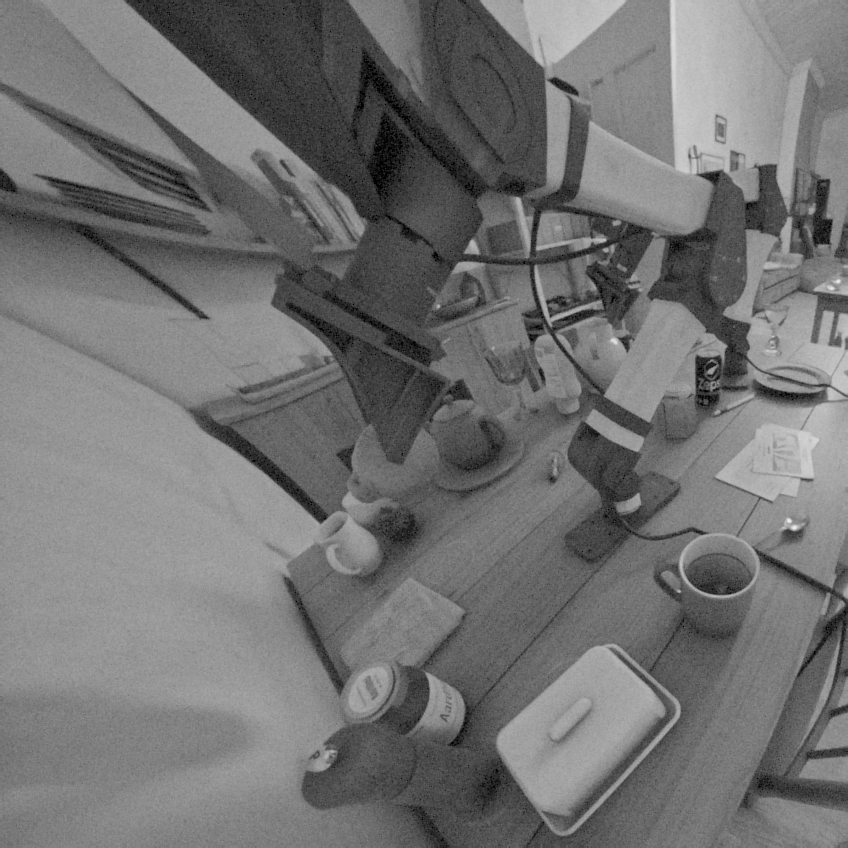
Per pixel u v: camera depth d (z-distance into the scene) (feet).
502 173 0.608
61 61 0.357
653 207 0.857
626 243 1.855
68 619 0.730
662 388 1.299
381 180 0.590
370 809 0.768
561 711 0.879
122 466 1.478
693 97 8.808
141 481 1.440
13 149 3.079
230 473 2.515
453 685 1.144
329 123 0.464
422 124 0.526
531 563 1.535
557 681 0.941
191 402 3.741
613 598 1.372
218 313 3.690
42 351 2.637
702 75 8.797
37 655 0.652
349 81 0.470
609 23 4.869
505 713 1.070
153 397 3.209
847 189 19.398
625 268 1.983
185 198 0.474
